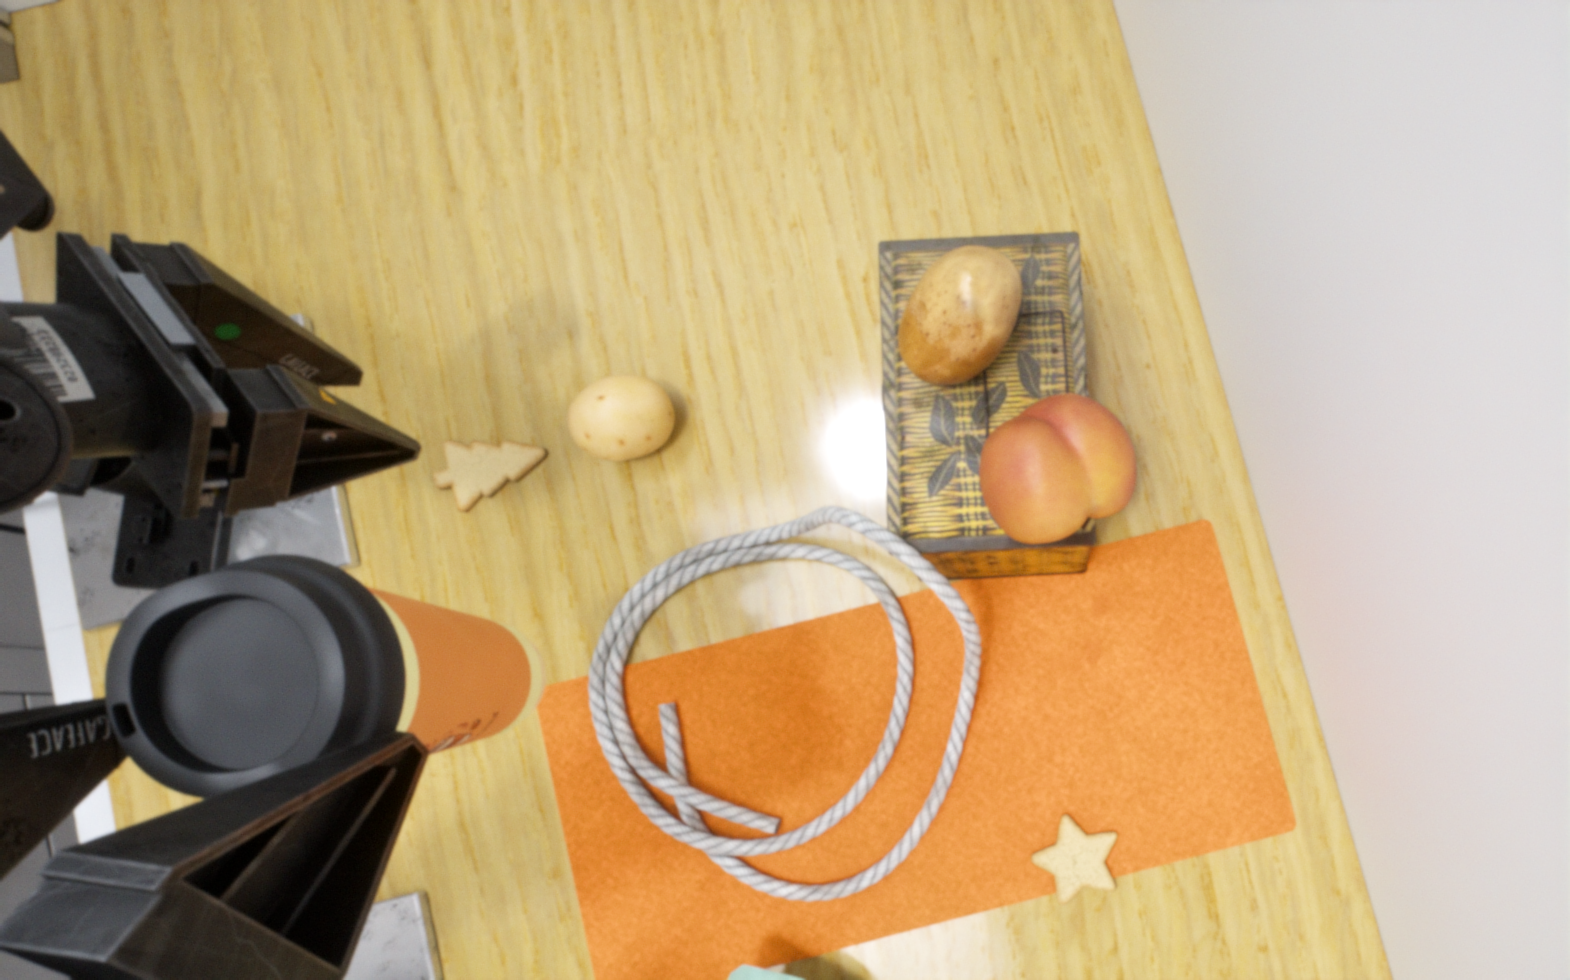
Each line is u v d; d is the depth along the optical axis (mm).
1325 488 501
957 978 612
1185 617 629
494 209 657
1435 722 437
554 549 636
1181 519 638
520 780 623
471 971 612
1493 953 440
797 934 611
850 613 629
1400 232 352
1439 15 293
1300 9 386
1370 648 496
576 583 634
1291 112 420
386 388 646
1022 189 658
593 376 647
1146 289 652
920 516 522
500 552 636
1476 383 327
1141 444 643
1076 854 609
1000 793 619
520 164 660
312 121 663
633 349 648
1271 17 415
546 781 623
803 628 629
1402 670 460
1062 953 613
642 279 653
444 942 614
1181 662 627
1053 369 531
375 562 636
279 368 373
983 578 630
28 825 236
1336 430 464
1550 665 327
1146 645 628
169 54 667
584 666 630
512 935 614
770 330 650
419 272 653
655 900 613
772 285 652
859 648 627
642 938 611
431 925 612
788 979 566
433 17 670
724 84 665
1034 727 623
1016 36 668
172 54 667
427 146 661
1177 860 615
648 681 625
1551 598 316
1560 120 252
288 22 669
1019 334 532
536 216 657
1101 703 624
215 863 206
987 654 627
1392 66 328
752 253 654
